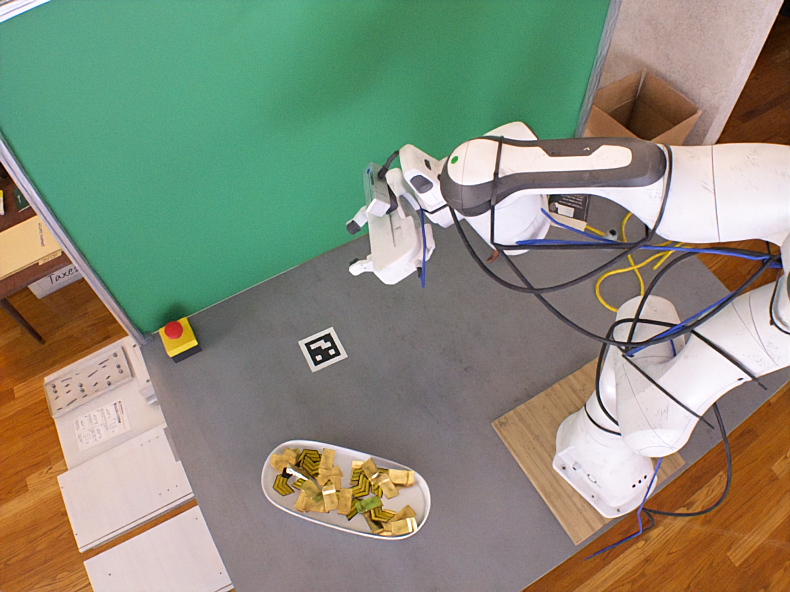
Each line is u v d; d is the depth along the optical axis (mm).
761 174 528
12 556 1660
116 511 1754
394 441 1126
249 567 988
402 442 1124
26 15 646
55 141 808
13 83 703
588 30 1265
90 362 2079
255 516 1043
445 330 1266
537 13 1144
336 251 1394
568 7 1174
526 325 1269
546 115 1438
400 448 1117
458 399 1174
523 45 1198
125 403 1995
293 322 1284
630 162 573
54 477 1831
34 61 699
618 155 581
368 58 1020
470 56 1146
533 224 704
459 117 1274
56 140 808
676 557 1657
